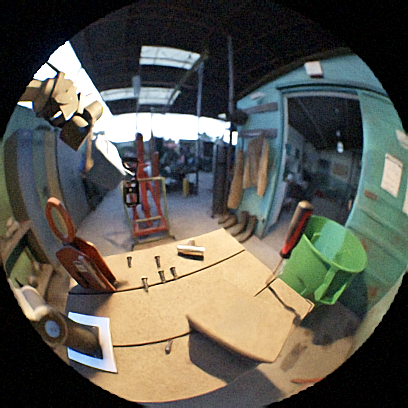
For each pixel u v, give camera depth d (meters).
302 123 1.835
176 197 3.130
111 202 2.655
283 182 1.631
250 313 0.114
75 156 1.382
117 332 0.095
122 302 0.164
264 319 0.101
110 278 0.204
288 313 0.099
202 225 1.991
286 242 0.179
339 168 2.960
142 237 1.591
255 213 1.676
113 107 4.347
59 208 0.099
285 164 2.457
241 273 0.274
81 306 0.103
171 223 1.998
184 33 0.856
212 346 0.109
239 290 0.153
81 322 0.065
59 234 0.109
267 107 1.072
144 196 1.386
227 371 0.055
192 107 6.581
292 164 2.218
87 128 0.117
